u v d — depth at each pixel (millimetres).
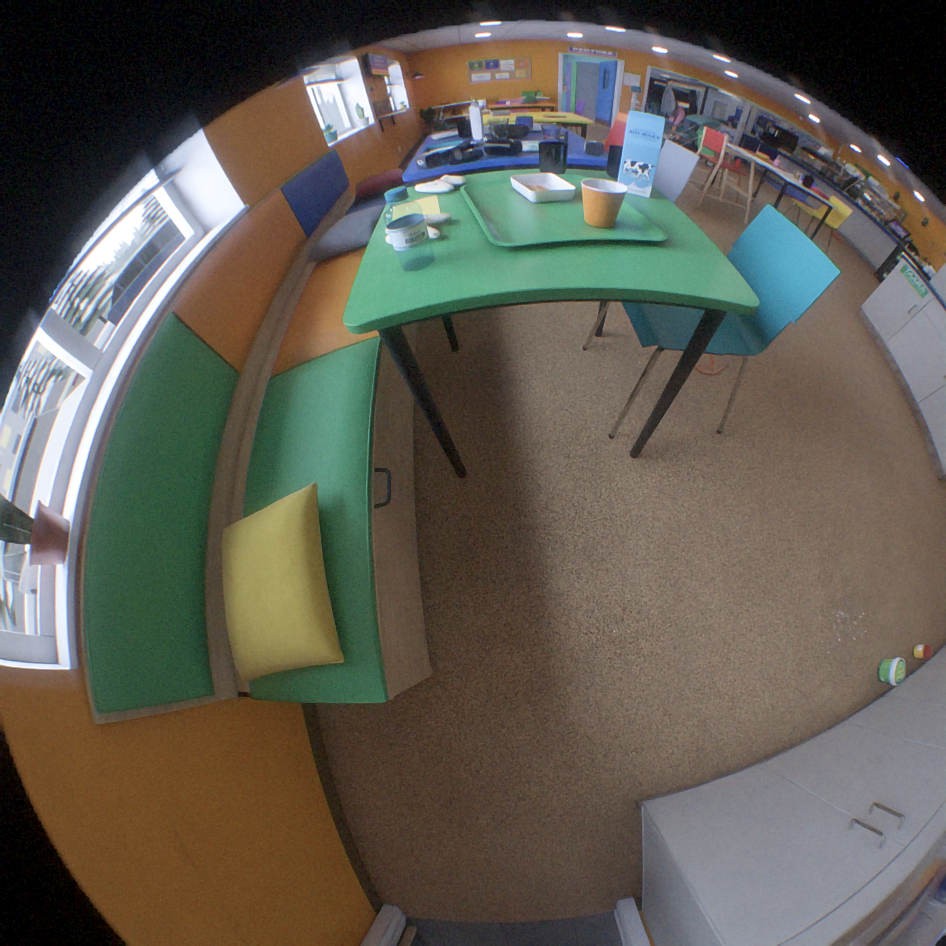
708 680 1010
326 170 583
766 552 1062
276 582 513
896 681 854
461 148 442
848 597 1032
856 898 174
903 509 1080
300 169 460
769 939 213
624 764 980
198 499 536
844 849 323
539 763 987
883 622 1010
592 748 990
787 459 1110
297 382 682
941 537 1055
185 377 424
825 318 1258
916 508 1080
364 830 948
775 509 1083
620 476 1102
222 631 623
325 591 562
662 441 1119
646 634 1035
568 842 942
